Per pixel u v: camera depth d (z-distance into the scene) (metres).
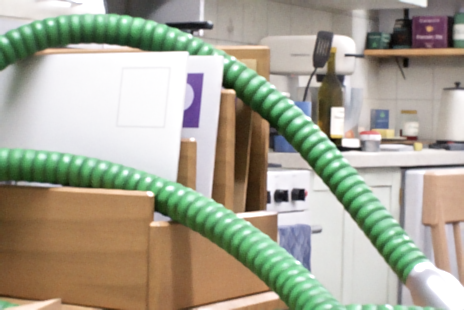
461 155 4.073
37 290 0.538
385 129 4.728
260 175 0.592
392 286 3.699
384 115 4.726
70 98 0.567
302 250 3.027
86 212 0.524
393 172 3.680
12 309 0.417
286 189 3.038
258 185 0.593
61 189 0.532
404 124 4.695
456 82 4.438
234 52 0.599
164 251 0.509
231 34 4.020
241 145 0.589
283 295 0.458
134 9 3.400
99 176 0.526
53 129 0.569
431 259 3.710
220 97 0.566
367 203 0.540
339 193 0.549
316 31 4.499
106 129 0.555
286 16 4.314
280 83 3.853
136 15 3.396
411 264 0.514
